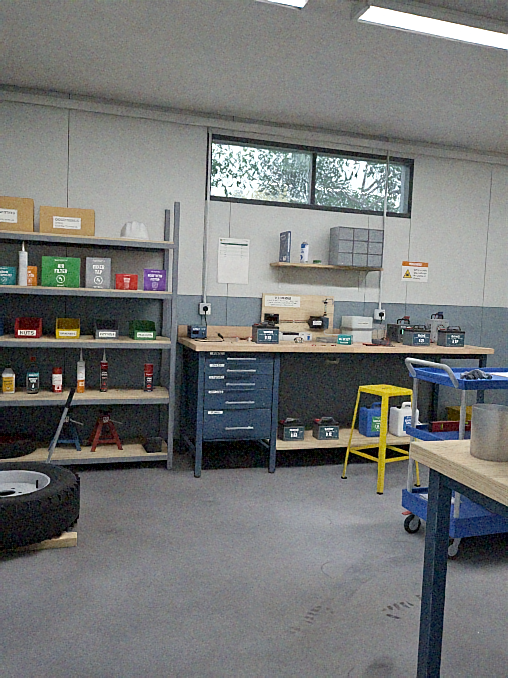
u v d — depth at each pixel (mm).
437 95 3843
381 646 2092
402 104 4046
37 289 3724
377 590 2496
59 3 2808
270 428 4077
